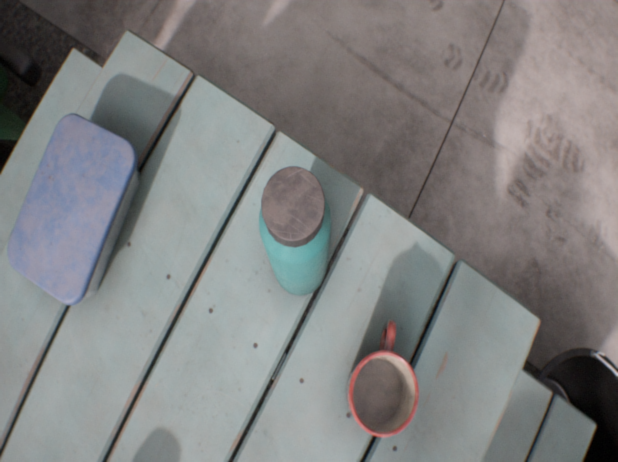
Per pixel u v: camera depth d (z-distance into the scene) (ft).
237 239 2.279
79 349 2.201
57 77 3.557
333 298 2.222
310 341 2.190
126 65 2.459
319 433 2.117
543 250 4.690
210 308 2.223
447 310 2.200
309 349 2.184
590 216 4.742
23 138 3.473
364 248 2.259
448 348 2.170
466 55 5.087
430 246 2.254
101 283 2.255
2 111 3.782
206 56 5.140
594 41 5.120
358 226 2.278
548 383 4.403
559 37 5.128
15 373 2.183
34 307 2.240
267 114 5.000
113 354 2.195
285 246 1.569
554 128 4.923
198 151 2.360
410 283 2.226
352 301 2.218
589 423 3.008
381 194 4.825
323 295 2.225
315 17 5.197
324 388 2.152
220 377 2.169
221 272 2.253
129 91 2.430
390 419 2.050
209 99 2.408
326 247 1.703
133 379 2.173
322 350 2.182
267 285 2.239
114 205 2.085
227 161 2.348
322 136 4.945
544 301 4.599
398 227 2.273
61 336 2.213
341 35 5.150
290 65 5.095
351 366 2.167
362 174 4.865
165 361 2.186
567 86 5.013
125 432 2.130
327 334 2.194
